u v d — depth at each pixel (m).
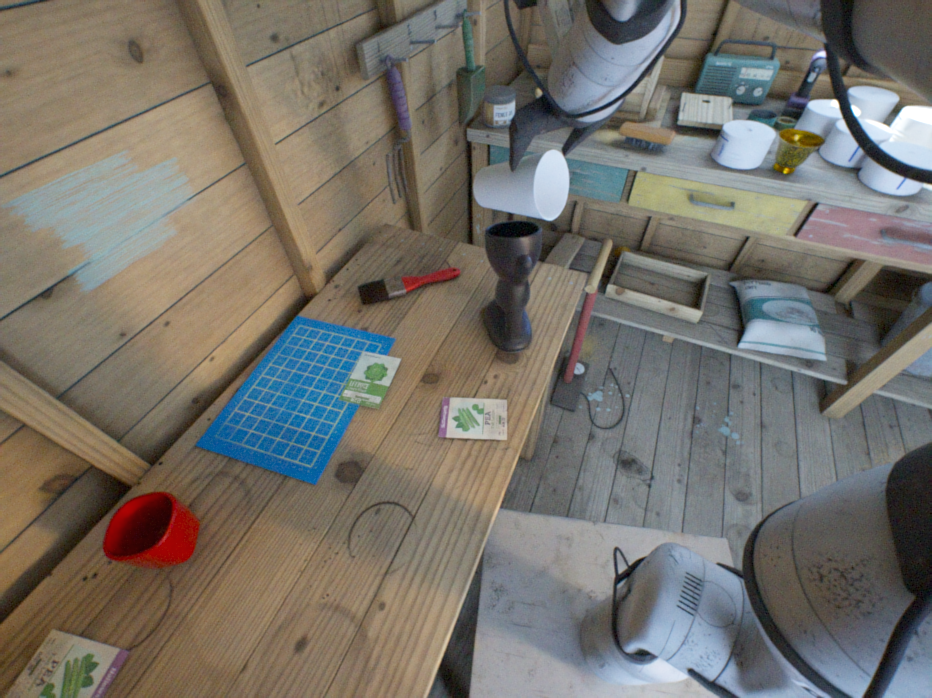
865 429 1.587
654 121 1.320
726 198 1.193
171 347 0.675
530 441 1.427
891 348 1.358
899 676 0.154
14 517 0.543
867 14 0.124
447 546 0.569
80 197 0.507
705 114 1.287
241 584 0.545
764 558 0.214
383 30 0.841
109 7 0.480
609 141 1.265
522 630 0.596
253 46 0.652
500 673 0.565
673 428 1.606
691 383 1.737
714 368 1.783
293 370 0.765
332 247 0.974
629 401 1.687
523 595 0.623
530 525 0.687
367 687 0.475
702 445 1.558
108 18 0.482
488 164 1.454
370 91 0.935
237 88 0.602
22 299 0.485
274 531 0.586
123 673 0.488
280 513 0.602
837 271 1.827
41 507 0.569
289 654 0.496
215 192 0.666
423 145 1.218
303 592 0.537
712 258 2.015
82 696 0.473
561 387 1.721
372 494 0.617
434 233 1.466
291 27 0.704
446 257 0.971
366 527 0.587
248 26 0.636
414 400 0.721
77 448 0.547
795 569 0.190
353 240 1.042
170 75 0.558
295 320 0.847
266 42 0.670
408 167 1.133
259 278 0.801
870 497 0.170
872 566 0.159
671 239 2.030
